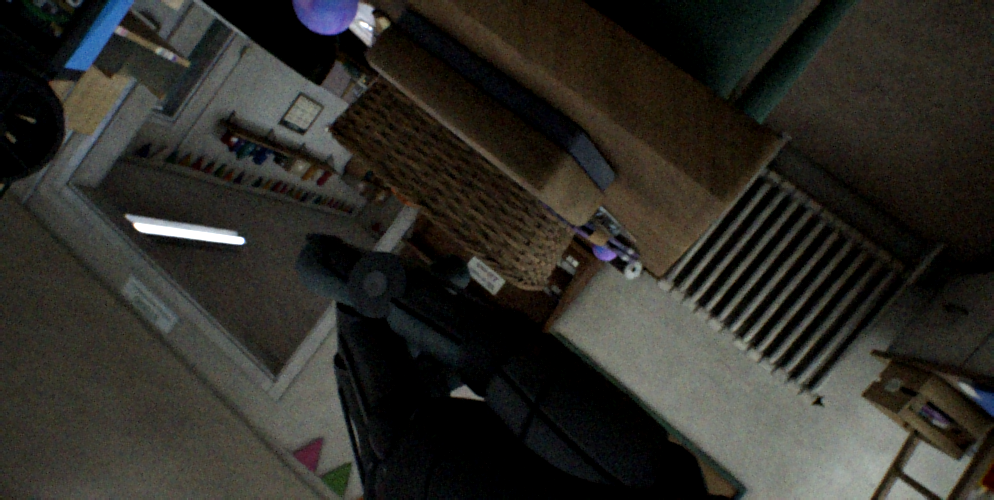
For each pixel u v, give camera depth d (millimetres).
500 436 168
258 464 2808
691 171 213
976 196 1853
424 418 176
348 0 367
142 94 3256
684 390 2601
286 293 5291
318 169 7633
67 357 2572
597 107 221
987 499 2360
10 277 2759
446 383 276
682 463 163
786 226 2544
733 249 2464
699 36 242
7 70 333
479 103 287
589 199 307
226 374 3041
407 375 194
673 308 2623
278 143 6902
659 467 160
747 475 2537
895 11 1388
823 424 2487
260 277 5207
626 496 155
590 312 2693
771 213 2558
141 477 2298
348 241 8256
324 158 7834
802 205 2454
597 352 2680
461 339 186
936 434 1865
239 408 3020
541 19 225
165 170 5824
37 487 1983
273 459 2911
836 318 2492
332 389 2924
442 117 296
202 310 3080
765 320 2430
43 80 353
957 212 2027
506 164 278
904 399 1908
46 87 350
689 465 164
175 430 2633
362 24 625
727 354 2571
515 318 185
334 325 2923
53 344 2582
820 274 2396
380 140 867
